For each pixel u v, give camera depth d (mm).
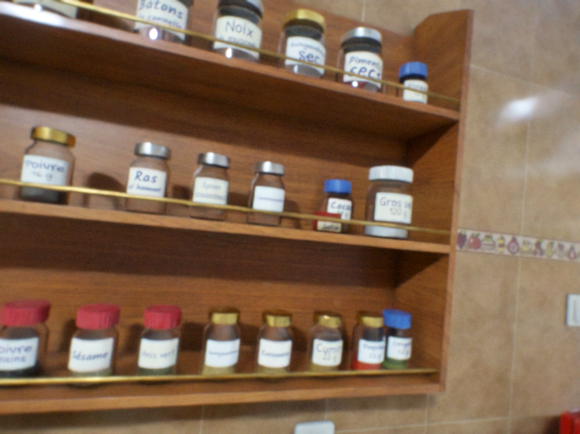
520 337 813
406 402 717
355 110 580
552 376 841
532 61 845
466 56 582
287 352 503
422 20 751
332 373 499
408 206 579
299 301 644
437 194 609
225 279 605
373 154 698
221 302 602
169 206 580
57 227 531
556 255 853
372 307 690
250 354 596
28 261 519
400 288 685
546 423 832
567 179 871
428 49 684
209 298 596
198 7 602
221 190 484
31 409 387
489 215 794
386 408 703
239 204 615
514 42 829
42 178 420
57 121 534
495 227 798
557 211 858
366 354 550
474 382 770
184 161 589
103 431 550
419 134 673
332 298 664
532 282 828
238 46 470
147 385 451
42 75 530
